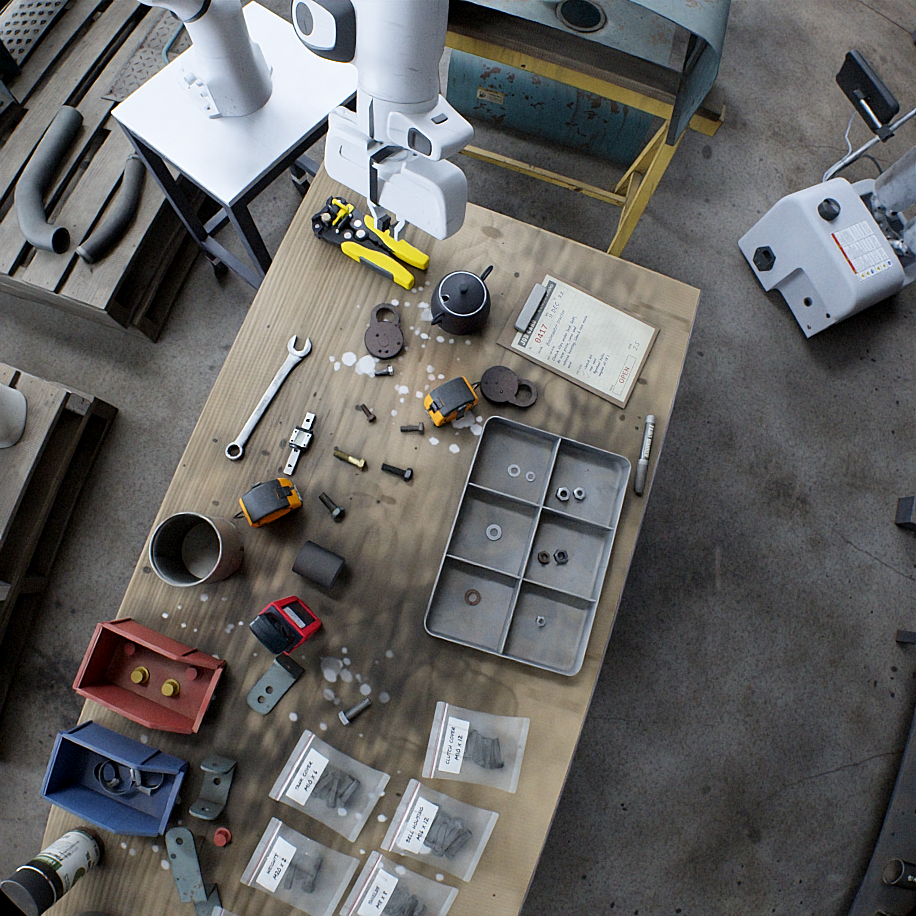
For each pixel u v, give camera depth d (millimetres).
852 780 1649
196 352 1717
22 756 1437
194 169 1061
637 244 1936
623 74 1228
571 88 1752
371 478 847
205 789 737
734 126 2091
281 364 868
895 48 2339
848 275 1583
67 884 595
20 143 1496
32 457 1335
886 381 1937
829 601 1756
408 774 772
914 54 2355
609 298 943
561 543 852
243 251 1795
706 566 1740
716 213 1997
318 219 897
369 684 791
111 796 720
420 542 836
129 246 1464
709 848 1573
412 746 780
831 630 1738
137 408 1666
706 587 1727
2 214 1573
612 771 1595
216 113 1079
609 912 1512
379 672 795
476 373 895
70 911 677
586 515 864
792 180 2068
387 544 831
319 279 900
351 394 869
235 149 1077
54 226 1388
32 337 1674
